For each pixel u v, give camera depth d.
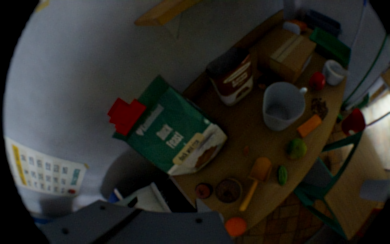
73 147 0.286
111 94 0.326
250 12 0.459
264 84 0.458
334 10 0.283
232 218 0.318
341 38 0.413
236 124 0.487
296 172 0.332
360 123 0.592
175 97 0.290
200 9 0.327
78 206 0.396
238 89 0.441
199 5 0.313
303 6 0.498
